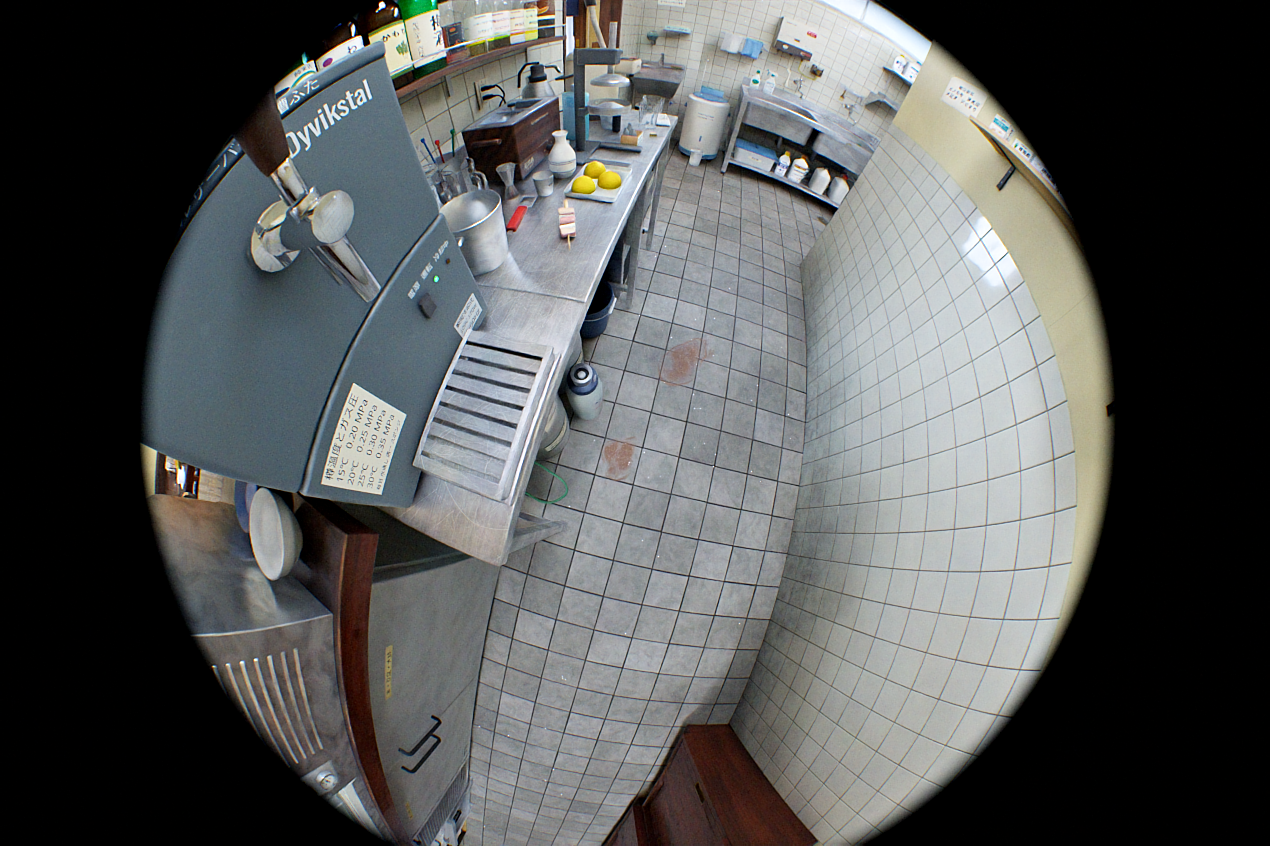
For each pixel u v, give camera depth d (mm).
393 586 377
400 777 193
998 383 333
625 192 595
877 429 820
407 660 392
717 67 1259
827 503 1006
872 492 772
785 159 1638
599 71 541
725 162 1828
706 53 1140
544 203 572
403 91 223
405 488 342
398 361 284
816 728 477
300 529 229
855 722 368
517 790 666
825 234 1324
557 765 778
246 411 97
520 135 477
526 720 866
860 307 1000
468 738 685
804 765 388
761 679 900
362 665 225
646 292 1493
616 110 479
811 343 1419
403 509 376
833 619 716
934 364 579
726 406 1340
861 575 687
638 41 1129
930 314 594
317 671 140
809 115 1298
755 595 1107
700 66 1291
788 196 1954
